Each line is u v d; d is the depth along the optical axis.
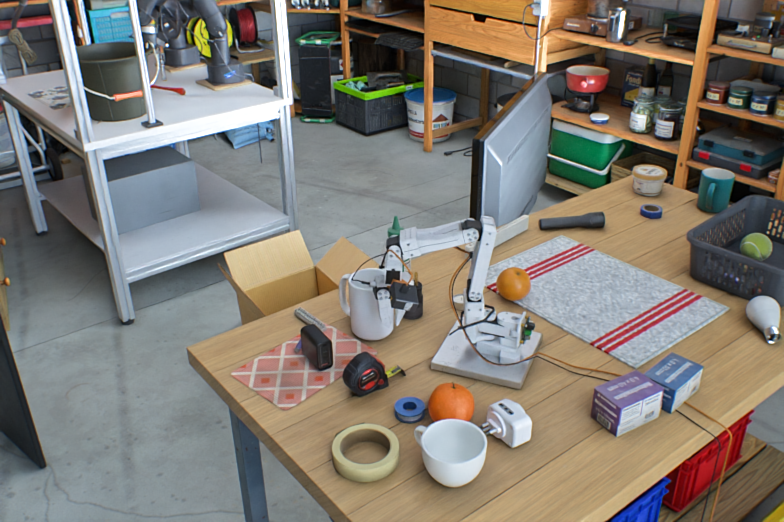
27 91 3.175
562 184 3.848
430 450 1.138
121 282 2.873
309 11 4.939
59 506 2.124
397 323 1.374
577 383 1.327
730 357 1.390
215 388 1.373
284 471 2.234
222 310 3.035
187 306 3.065
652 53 3.205
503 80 4.658
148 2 2.952
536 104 3.290
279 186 4.173
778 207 1.767
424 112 4.536
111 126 2.744
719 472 1.933
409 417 1.239
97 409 2.497
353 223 3.740
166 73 3.414
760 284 1.526
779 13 2.936
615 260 1.718
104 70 2.673
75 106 2.511
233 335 1.474
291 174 3.192
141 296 3.140
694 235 1.638
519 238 1.832
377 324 1.427
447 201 3.964
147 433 2.389
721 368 1.361
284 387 1.324
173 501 2.135
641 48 3.282
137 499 2.143
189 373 2.666
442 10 4.131
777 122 2.872
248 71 5.529
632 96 3.770
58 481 2.209
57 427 2.420
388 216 3.808
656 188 2.034
